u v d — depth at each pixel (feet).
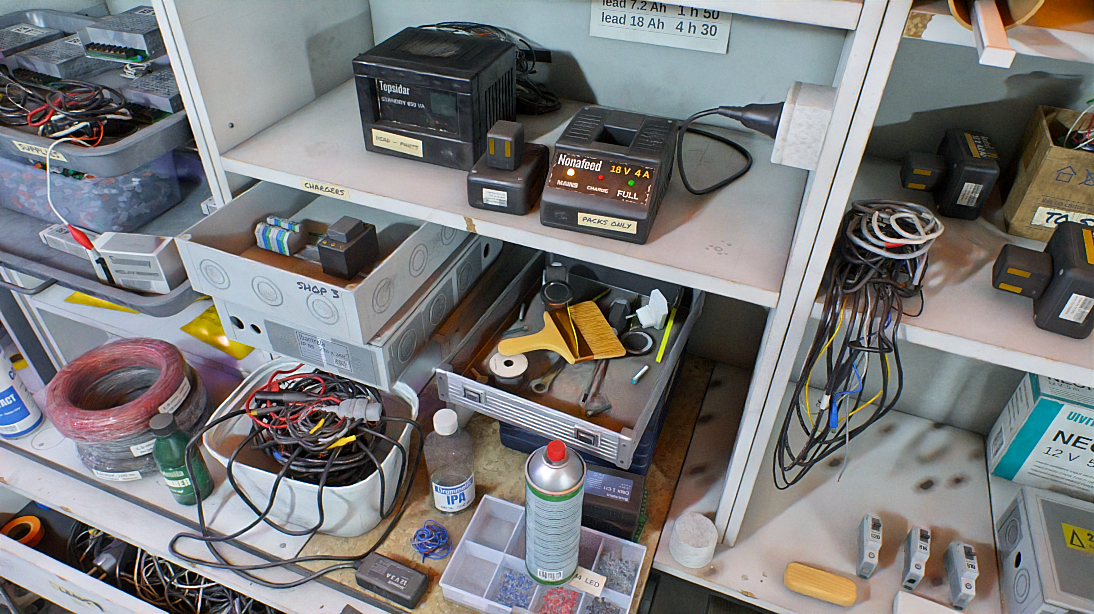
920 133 3.265
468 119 2.950
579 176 2.722
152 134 3.050
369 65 2.958
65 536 3.950
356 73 3.003
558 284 3.461
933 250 2.763
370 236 3.238
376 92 3.081
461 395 3.069
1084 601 2.947
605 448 2.857
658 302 3.371
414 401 3.503
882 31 1.926
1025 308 2.492
